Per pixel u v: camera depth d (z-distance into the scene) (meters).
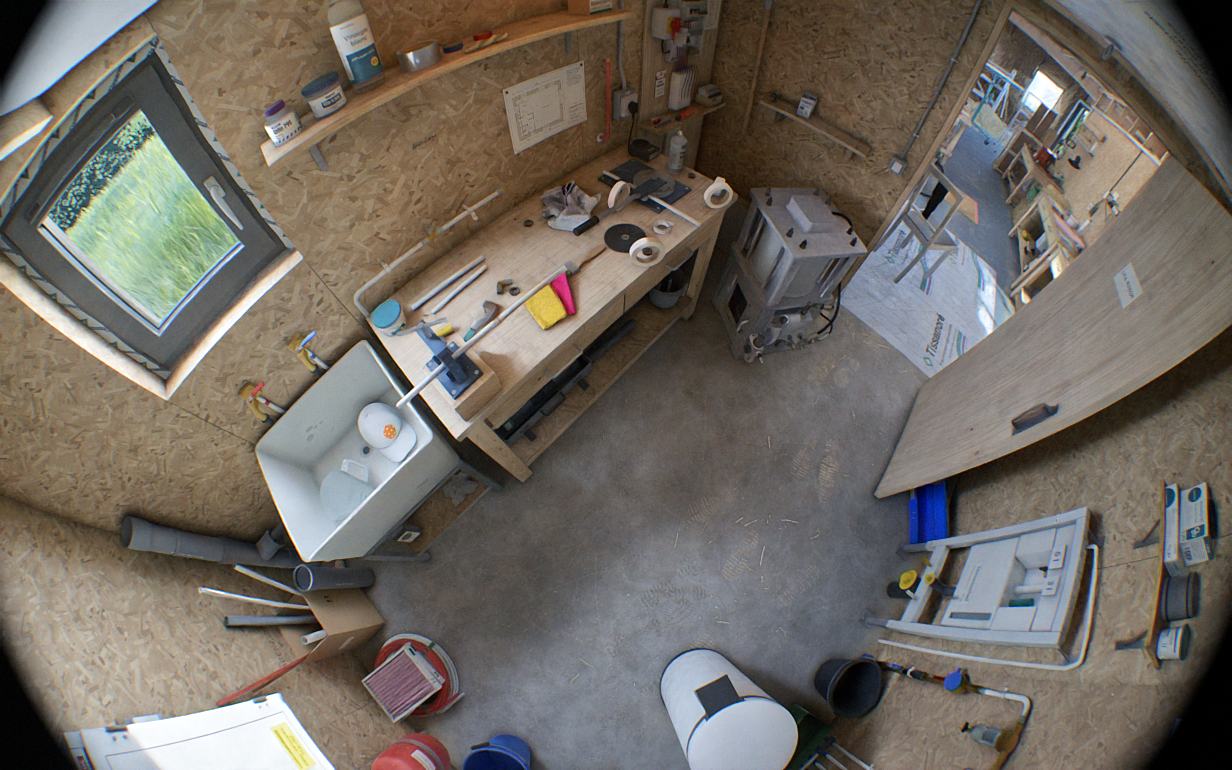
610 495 1.743
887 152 1.310
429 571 1.540
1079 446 0.840
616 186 1.259
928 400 1.761
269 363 0.894
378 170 0.852
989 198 3.324
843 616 1.419
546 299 1.126
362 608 1.335
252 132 0.508
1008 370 1.097
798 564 1.564
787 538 1.628
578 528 1.668
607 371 1.804
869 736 0.881
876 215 1.576
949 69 0.825
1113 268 0.560
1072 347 0.716
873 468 1.774
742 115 1.737
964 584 0.964
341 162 0.748
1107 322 0.554
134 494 0.555
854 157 1.458
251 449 0.965
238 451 0.916
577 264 1.207
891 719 0.869
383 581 1.495
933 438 1.458
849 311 2.268
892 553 1.546
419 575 1.527
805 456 1.821
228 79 0.384
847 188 1.604
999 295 2.448
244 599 0.708
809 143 1.586
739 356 2.086
